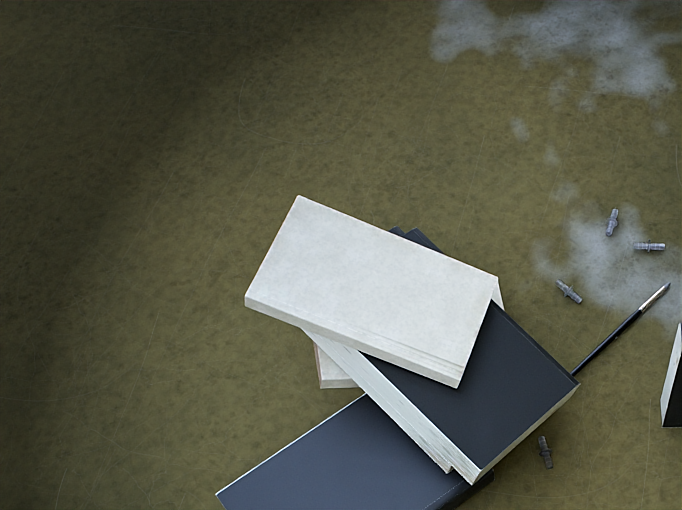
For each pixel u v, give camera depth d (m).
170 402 0.812
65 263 0.876
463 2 1.016
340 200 0.903
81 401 0.814
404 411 0.705
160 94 0.964
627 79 0.966
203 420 0.805
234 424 0.803
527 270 0.867
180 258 0.877
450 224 0.890
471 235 0.884
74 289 0.863
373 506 0.737
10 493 0.778
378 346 0.683
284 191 0.909
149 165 0.924
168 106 0.957
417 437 0.730
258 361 0.829
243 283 0.864
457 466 0.703
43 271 0.872
